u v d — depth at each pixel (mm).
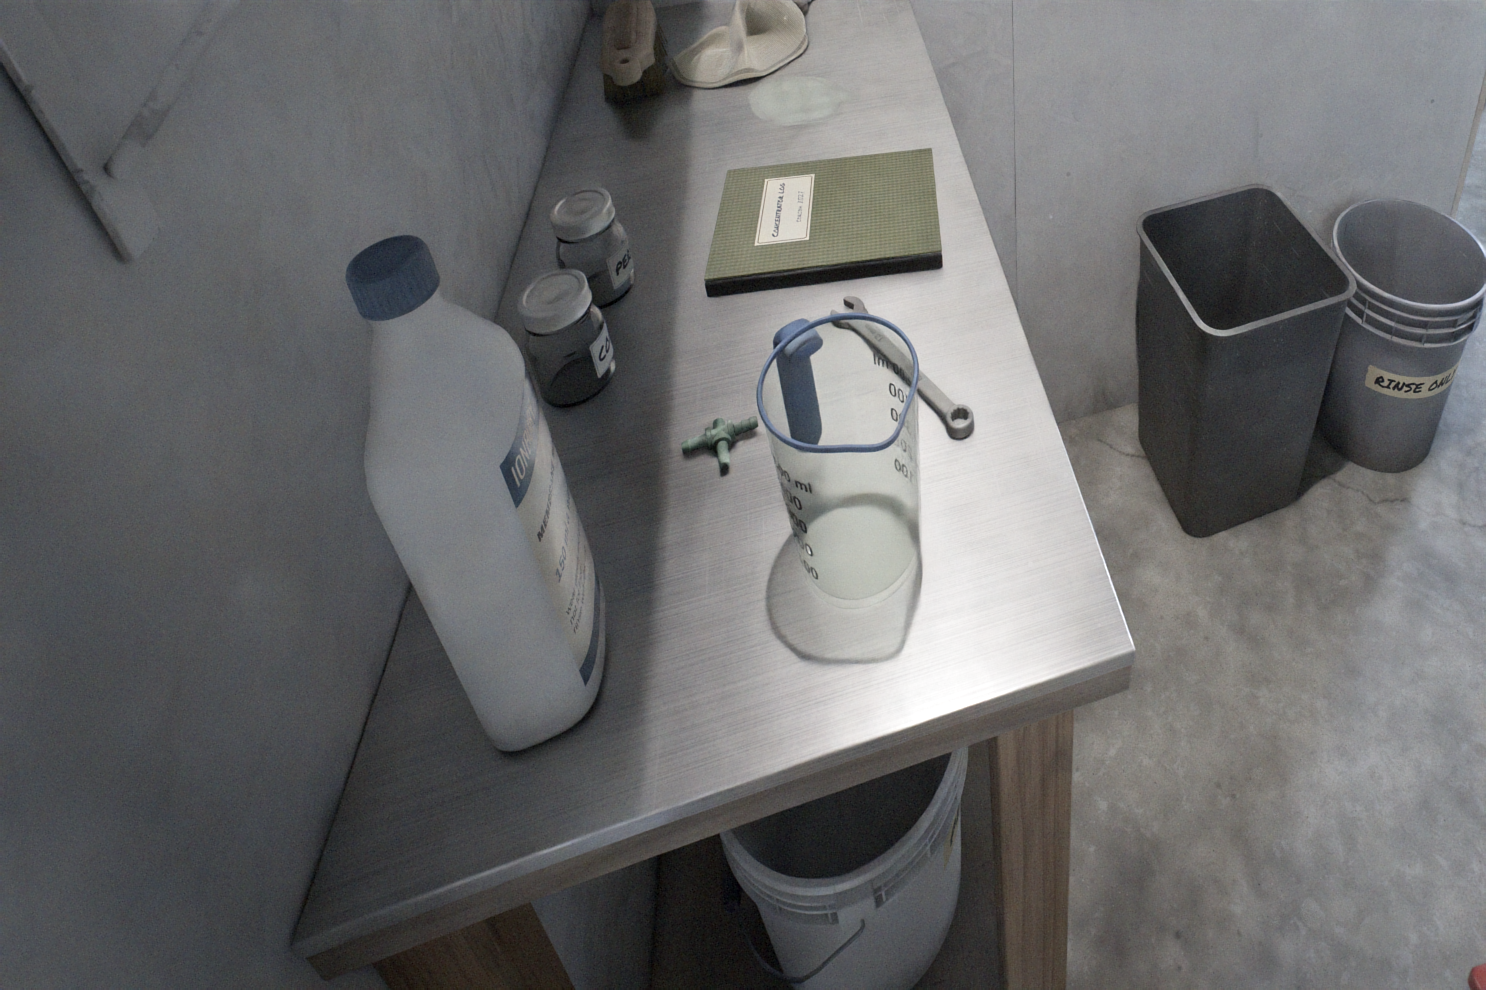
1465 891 1234
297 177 504
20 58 340
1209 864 1260
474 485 406
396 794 472
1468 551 1634
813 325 548
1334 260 1537
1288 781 1341
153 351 388
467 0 787
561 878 465
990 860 1019
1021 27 1453
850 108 1012
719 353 718
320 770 462
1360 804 1317
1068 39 1488
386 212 596
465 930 491
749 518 599
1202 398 1490
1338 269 1527
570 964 749
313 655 467
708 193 888
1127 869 1257
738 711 501
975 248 817
